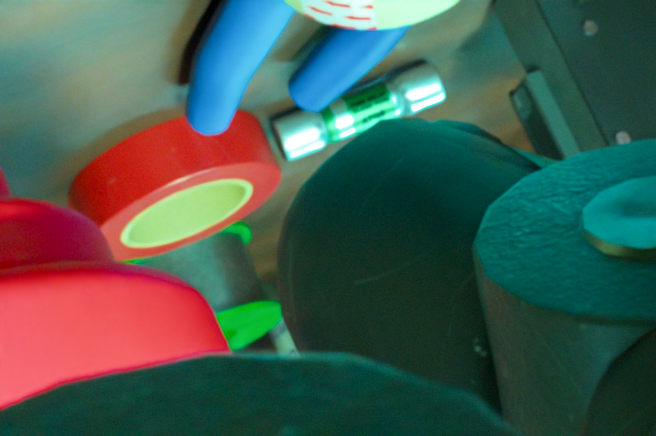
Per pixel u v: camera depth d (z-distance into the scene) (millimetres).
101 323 263
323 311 94
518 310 78
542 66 451
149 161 446
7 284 256
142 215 458
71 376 253
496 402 86
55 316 257
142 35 391
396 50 474
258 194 486
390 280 90
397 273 89
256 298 557
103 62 396
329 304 94
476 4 466
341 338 94
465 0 460
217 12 384
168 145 447
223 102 409
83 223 300
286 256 98
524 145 630
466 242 87
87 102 415
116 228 460
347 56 423
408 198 91
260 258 622
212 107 412
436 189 91
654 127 436
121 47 393
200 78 402
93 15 370
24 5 352
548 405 80
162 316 277
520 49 460
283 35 428
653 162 87
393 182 93
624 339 75
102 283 268
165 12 385
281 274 98
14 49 370
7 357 249
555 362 78
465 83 529
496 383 85
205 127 424
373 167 95
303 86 438
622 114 435
